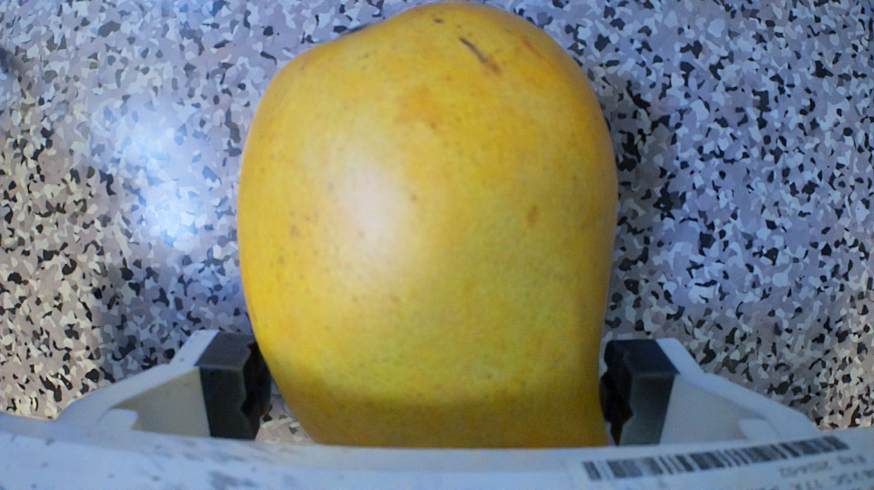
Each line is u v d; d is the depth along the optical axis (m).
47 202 0.142
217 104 0.139
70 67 0.138
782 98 0.138
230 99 0.139
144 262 0.143
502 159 0.081
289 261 0.086
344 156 0.081
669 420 0.103
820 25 0.136
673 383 0.102
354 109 0.081
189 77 0.138
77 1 0.136
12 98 0.139
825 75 0.138
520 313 0.085
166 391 0.095
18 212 0.142
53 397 0.148
